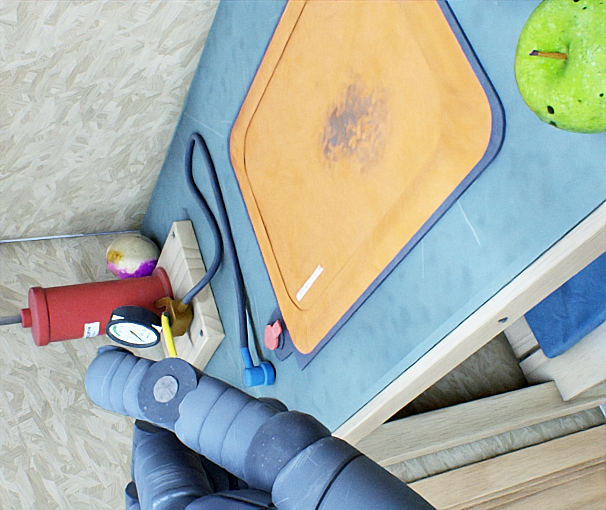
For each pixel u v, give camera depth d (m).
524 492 1.436
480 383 1.479
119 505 1.108
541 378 1.475
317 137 0.748
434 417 1.299
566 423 1.510
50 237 1.289
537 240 0.512
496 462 1.384
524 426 1.430
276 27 0.809
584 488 1.515
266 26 0.838
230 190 0.973
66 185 1.176
